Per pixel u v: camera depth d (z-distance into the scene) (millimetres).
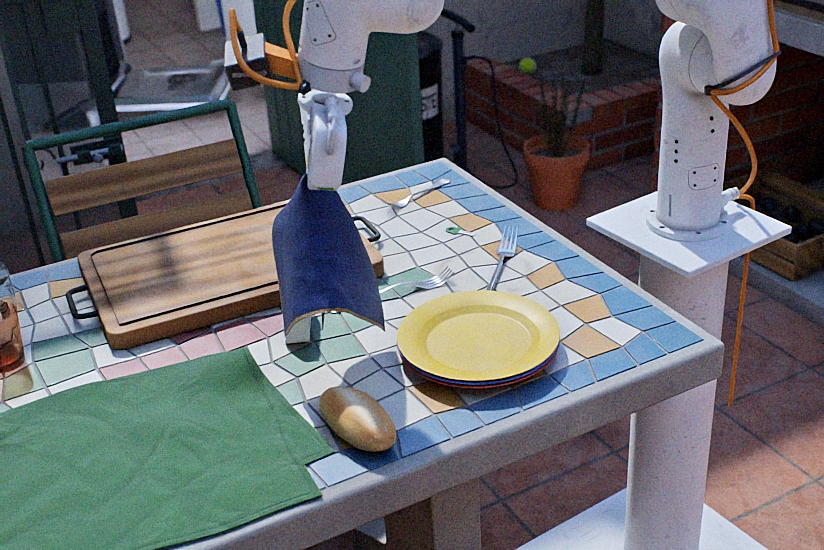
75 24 2271
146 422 1282
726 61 1354
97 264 1610
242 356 1358
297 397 1326
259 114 4314
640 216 1631
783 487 2201
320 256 1254
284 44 3517
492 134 3965
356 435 1204
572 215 3353
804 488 2195
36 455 1249
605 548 2061
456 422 1263
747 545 2046
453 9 3916
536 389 1312
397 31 1156
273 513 1145
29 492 1191
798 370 2558
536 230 1685
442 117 3766
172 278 1557
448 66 4009
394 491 1199
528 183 3582
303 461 1213
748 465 2267
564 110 3501
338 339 1438
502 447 1256
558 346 1348
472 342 1383
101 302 1508
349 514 1180
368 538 2021
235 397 1325
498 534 2129
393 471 1195
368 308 1328
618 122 3607
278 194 3621
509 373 1294
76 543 1112
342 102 1200
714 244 1539
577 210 3382
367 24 1128
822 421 2383
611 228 1601
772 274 2845
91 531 1127
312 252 1253
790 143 3215
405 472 1197
